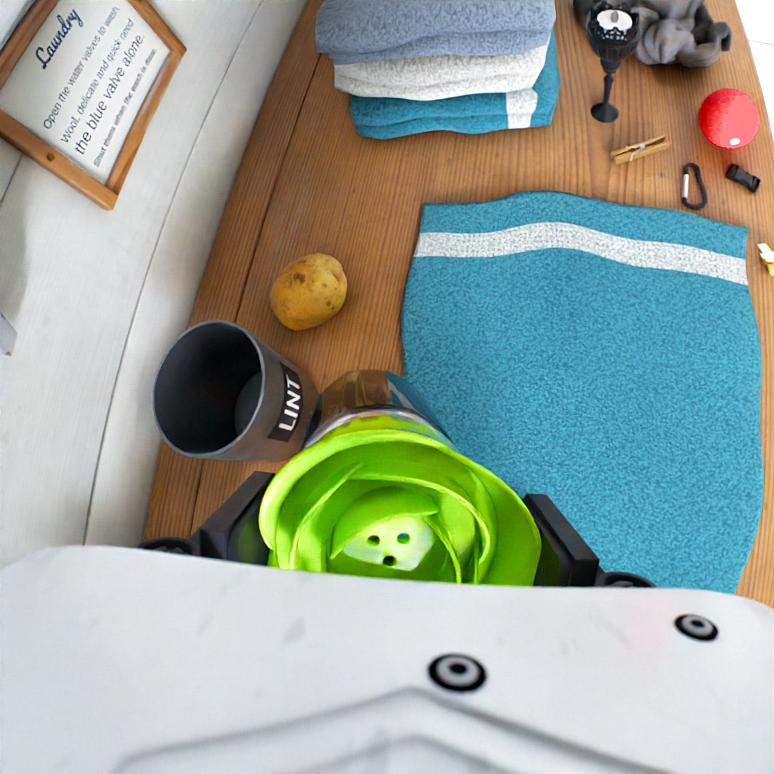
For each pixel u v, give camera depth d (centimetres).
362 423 11.8
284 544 10.5
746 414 39.2
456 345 48.6
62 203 38.9
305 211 57.9
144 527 55.3
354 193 56.6
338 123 60.1
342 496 10.4
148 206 49.7
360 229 55.1
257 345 40.0
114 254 46.4
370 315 52.3
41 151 34.1
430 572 11.0
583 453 43.1
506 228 49.7
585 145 50.0
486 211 50.6
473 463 10.1
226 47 55.4
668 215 45.1
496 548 11.1
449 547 9.6
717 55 45.2
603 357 44.4
